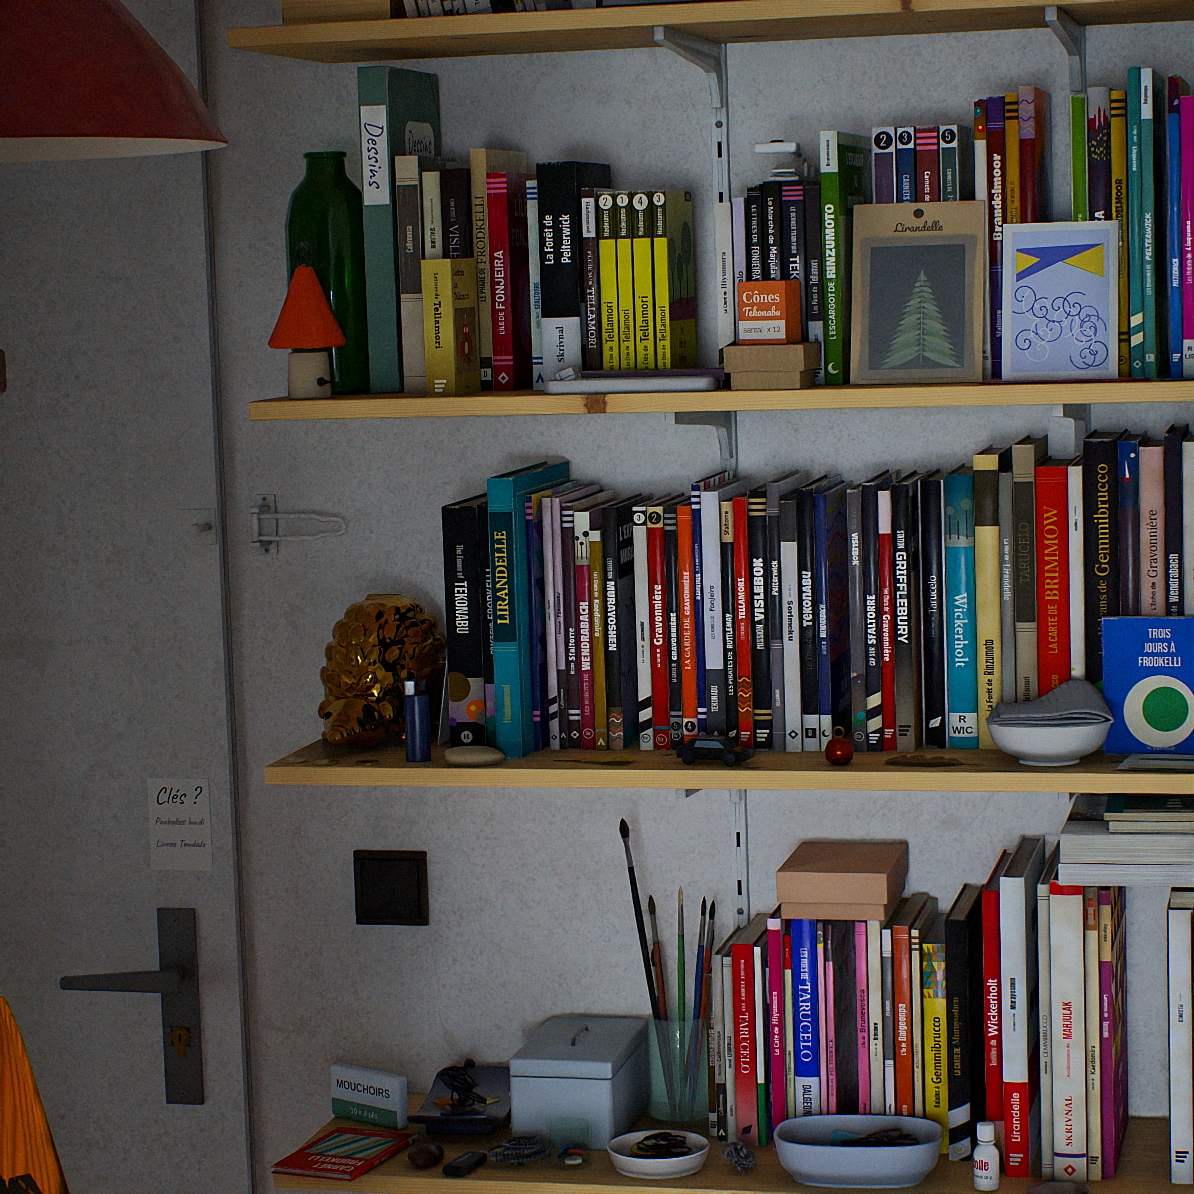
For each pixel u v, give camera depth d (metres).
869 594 2.865
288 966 3.256
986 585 2.858
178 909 3.250
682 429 3.087
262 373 3.187
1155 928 3.030
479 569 2.945
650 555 2.912
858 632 2.870
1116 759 2.795
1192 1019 2.807
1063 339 2.764
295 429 3.185
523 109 3.089
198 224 3.165
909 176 2.809
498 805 3.179
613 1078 2.989
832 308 2.796
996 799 3.053
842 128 3.014
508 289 2.908
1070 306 2.767
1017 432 3.007
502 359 2.918
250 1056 3.277
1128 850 2.767
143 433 3.206
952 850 3.070
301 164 3.151
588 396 2.798
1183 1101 2.815
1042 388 2.699
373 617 3.013
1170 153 2.698
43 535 3.246
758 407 2.762
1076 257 2.772
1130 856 2.768
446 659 2.995
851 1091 3.050
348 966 3.239
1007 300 2.782
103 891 3.276
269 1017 3.267
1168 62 2.933
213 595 3.208
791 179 2.826
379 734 2.980
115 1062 3.296
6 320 3.228
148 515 3.215
